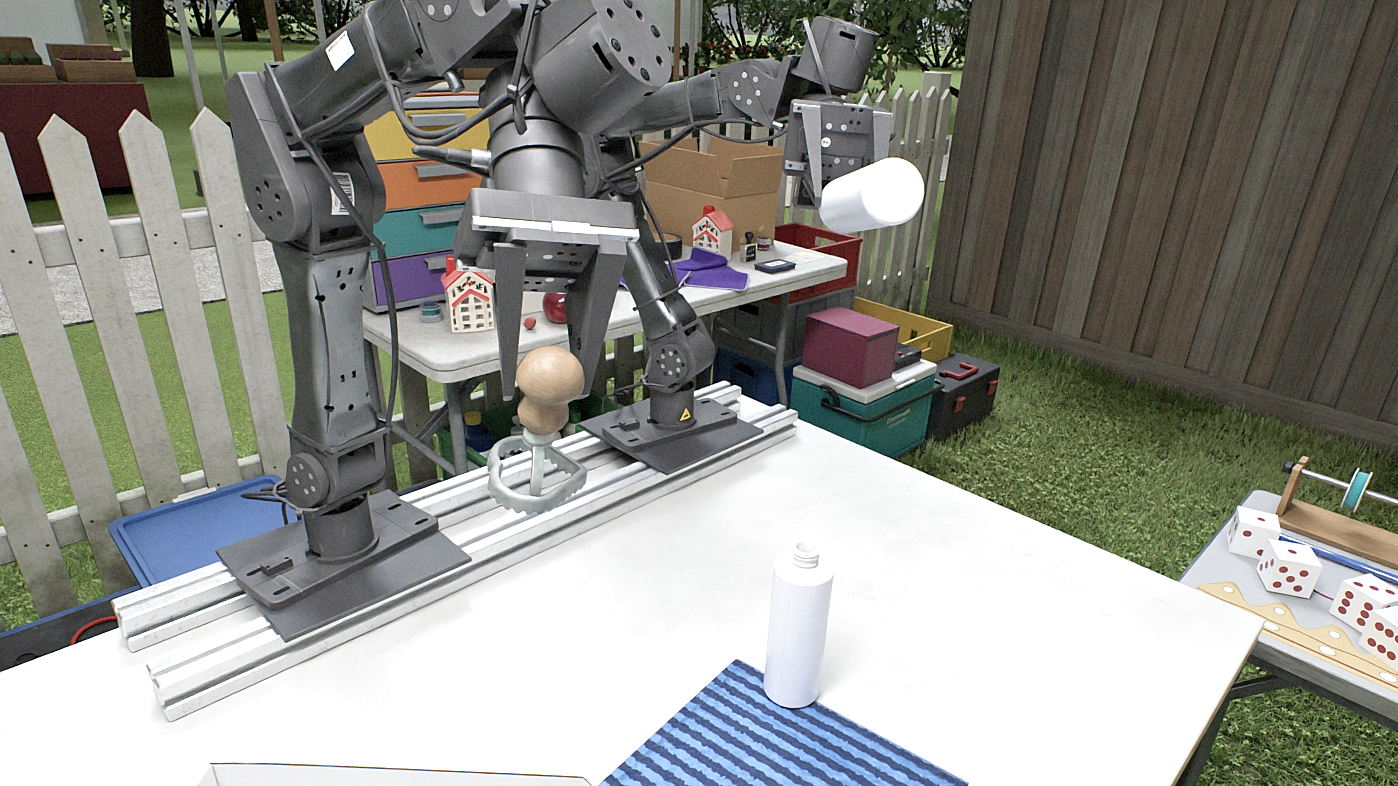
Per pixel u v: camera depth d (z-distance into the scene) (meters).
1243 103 2.849
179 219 1.657
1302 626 1.032
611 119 0.503
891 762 0.696
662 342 1.080
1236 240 2.988
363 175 0.674
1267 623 1.034
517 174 0.496
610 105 0.486
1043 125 3.361
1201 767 1.476
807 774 0.681
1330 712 1.749
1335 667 0.965
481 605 0.860
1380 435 2.830
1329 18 2.625
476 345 1.510
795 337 2.662
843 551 0.980
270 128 0.616
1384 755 1.636
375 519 0.897
